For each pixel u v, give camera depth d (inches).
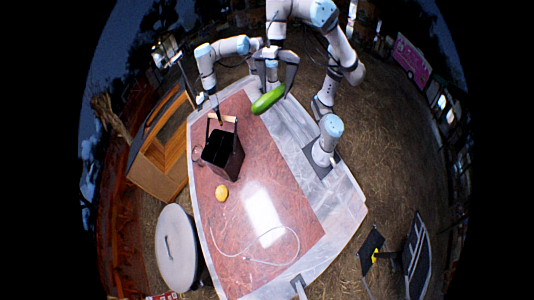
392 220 38.87
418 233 12.52
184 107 87.12
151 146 33.08
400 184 45.88
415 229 13.50
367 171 52.49
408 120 70.22
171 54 282.72
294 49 117.30
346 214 19.67
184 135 47.84
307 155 24.28
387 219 39.95
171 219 20.89
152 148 33.60
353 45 151.36
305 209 20.83
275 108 30.77
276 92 15.49
